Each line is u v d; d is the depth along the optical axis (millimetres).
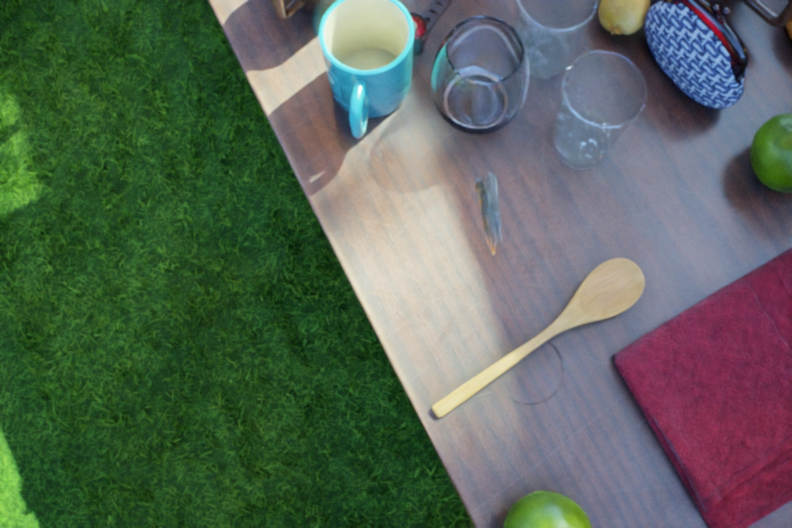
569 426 739
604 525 717
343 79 746
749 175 796
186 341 1504
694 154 802
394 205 794
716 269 773
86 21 1678
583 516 664
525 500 678
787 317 744
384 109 800
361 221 790
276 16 799
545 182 797
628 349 742
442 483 1427
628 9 797
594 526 717
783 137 732
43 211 1572
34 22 1676
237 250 1551
